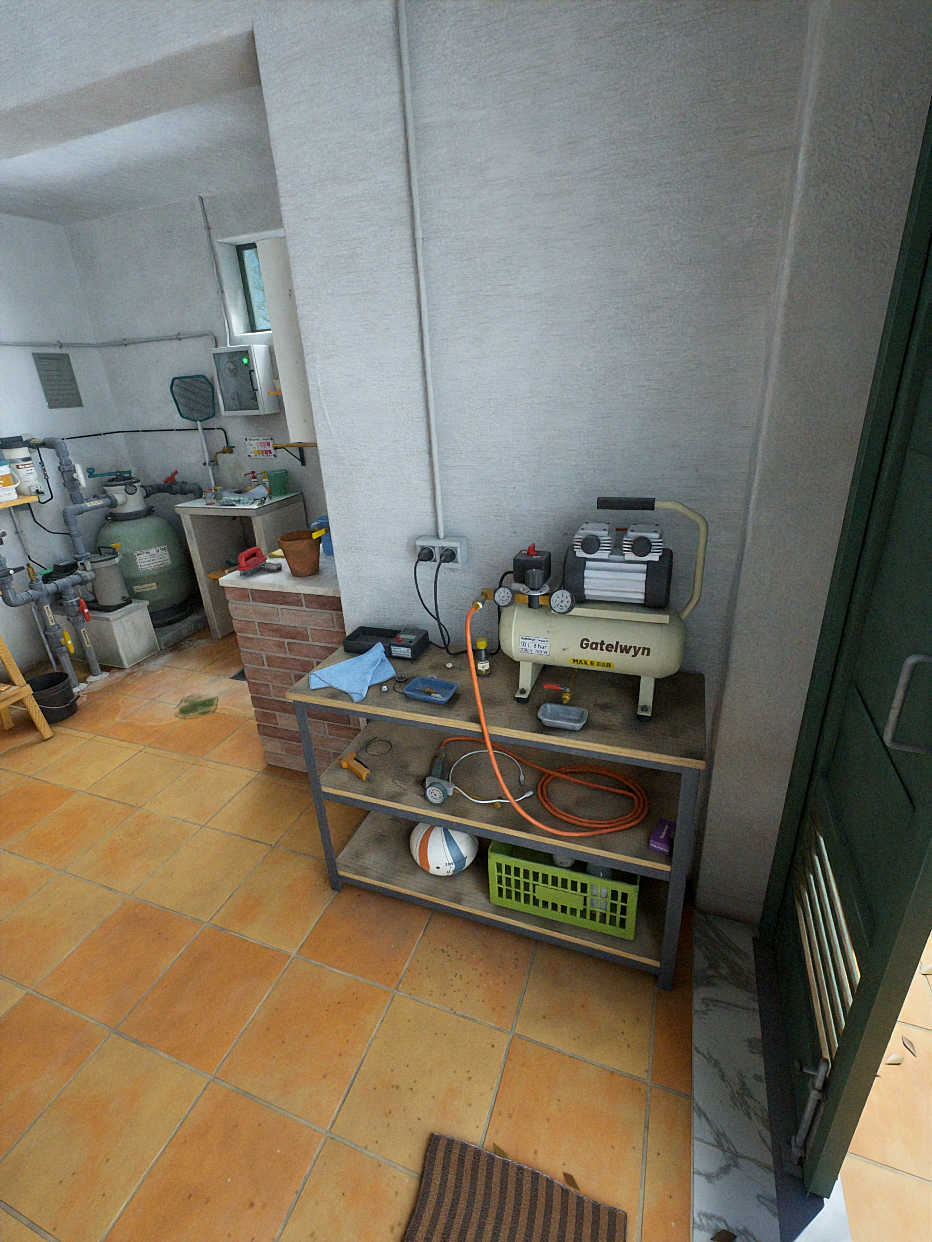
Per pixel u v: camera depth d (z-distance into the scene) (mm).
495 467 1482
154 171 2648
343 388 1547
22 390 3262
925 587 865
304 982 1544
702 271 1164
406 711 1401
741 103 1046
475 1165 1159
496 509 1525
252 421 3450
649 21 1048
